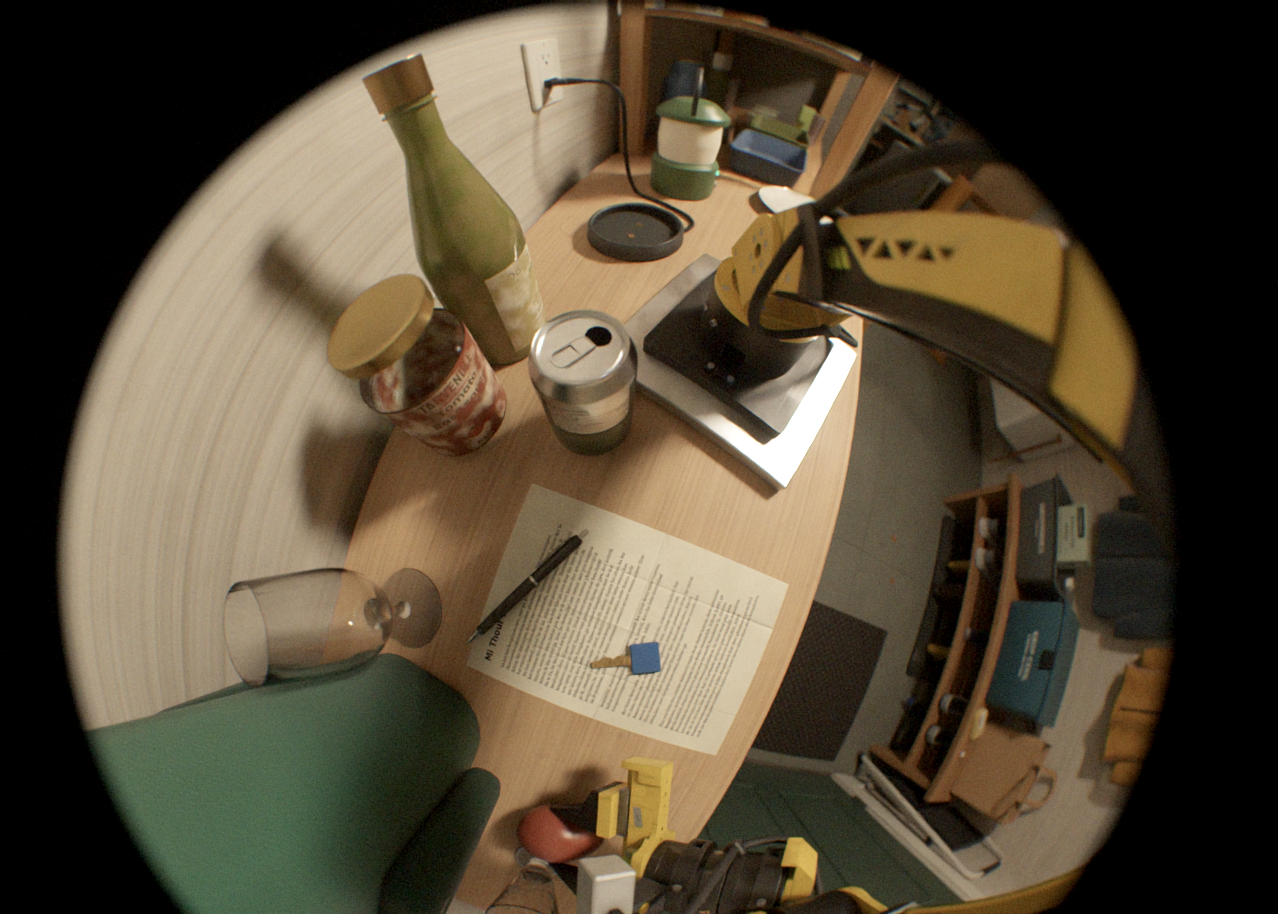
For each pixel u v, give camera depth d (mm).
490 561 292
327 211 91
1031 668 540
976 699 720
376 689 209
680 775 287
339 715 157
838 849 618
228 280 58
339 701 169
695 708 289
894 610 1195
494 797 221
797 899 130
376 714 183
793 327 198
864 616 1193
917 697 1184
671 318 267
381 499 293
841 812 843
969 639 921
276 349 131
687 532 294
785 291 141
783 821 761
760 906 127
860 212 1233
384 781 139
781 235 121
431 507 293
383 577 291
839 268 81
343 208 101
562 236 303
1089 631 397
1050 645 481
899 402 1223
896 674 1187
